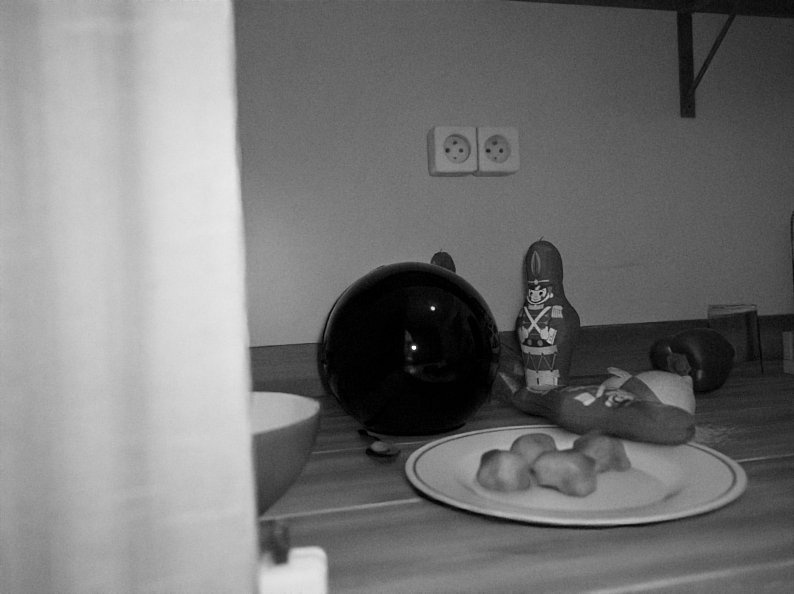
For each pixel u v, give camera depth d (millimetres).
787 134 991
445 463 432
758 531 336
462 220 871
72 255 193
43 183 191
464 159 849
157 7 198
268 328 813
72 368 193
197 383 201
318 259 827
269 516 390
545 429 505
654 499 373
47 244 191
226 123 203
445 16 865
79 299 194
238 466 204
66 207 193
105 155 195
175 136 200
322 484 448
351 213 837
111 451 196
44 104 191
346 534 356
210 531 202
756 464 452
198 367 201
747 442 511
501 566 307
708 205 959
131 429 197
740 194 972
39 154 191
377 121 844
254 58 808
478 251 877
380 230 846
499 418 640
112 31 196
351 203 837
